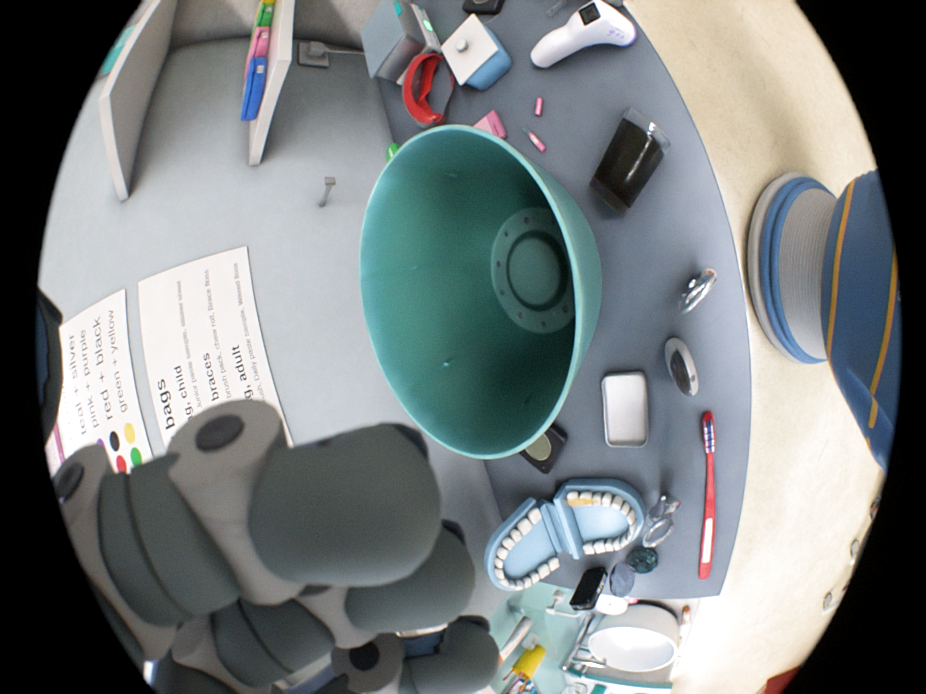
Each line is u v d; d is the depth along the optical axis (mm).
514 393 395
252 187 351
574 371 203
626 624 601
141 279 193
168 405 218
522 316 496
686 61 564
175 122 209
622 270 366
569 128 356
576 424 471
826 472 358
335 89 489
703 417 309
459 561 54
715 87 526
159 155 196
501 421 343
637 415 389
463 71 370
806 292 316
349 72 521
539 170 204
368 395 474
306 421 384
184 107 218
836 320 178
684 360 259
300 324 402
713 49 450
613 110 305
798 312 371
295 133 415
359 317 485
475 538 586
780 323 483
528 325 487
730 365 277
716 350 290
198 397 259
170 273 236
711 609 826
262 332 353
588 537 470
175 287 243
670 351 299
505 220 462
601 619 741
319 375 414
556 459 493
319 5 346
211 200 292
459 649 52
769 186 466
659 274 330
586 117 334
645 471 396
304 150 430
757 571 624
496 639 560
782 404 600
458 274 487
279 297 380
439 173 334
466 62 361
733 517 279
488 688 266
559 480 519
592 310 233
